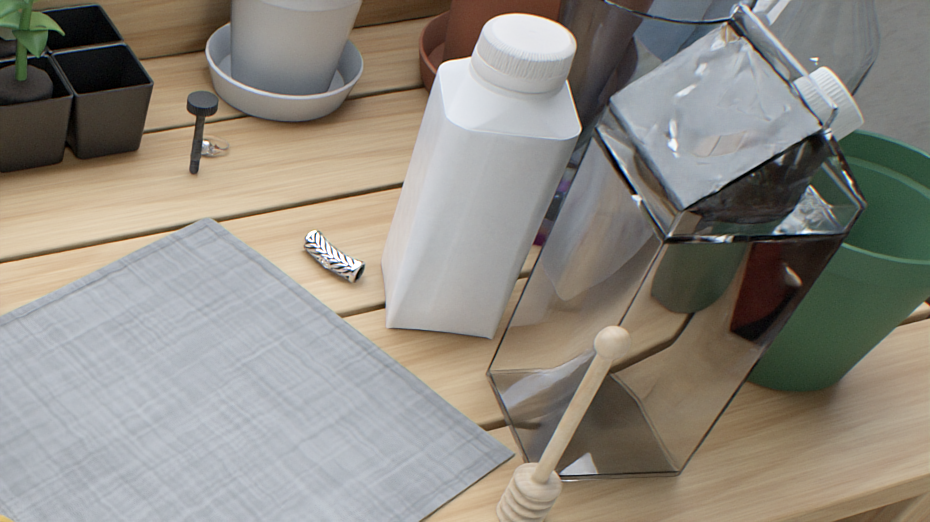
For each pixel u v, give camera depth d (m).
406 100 0.702
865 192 0.540
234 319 0.561
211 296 0.572
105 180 0.635
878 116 1.084
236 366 0.539
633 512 0.495
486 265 0.527
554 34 0.467
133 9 0.689
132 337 0.551
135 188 0.632
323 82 0.678
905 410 0.543
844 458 0.521
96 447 0.504
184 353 0.544
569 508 0.495
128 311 0.563
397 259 0.550
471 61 0.480
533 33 0.467
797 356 0.526
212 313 0.563
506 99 0.470
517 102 0.470
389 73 0.722
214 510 0.484
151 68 0.714
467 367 0.549
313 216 0.622
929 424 0.538
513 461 0.511
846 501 0.506
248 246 0.600
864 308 0.494
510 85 0.466
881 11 0.972
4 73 0.617
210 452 0.501
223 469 0.497
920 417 0.540
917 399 0.548
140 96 0.621
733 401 0.542
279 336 0.554
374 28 0.758
